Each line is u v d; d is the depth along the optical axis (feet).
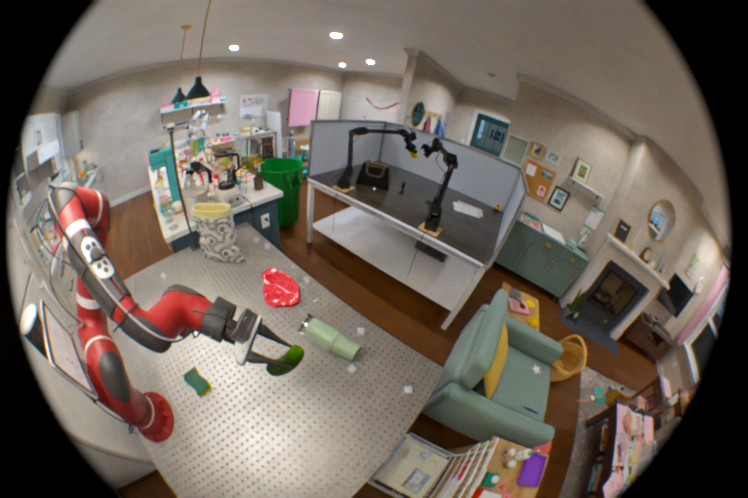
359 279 7.442
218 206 3.115
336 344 2.462
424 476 2.183
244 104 13.234
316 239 8.869
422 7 3.523
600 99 3.644
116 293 0.689
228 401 1.709
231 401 1.723
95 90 3.350
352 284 7.201
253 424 1.587
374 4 3.798
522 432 2.105
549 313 7.007
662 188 2.904
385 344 2.831
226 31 5.070
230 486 0.853
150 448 0.715
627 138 4.047
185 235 3.592
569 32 1.804
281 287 3.279
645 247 4.072
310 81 16.793
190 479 0.692
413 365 2.598
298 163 9.080
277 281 3.360
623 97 2.390
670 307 3.105
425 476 2.182
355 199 6.174
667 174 2.528
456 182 8.348
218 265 3.399
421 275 6.925
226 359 2.140
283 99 15.801
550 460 2.208
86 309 0.754
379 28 5.764
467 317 6.633
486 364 2.567
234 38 6.215
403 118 9.854
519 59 4.711
